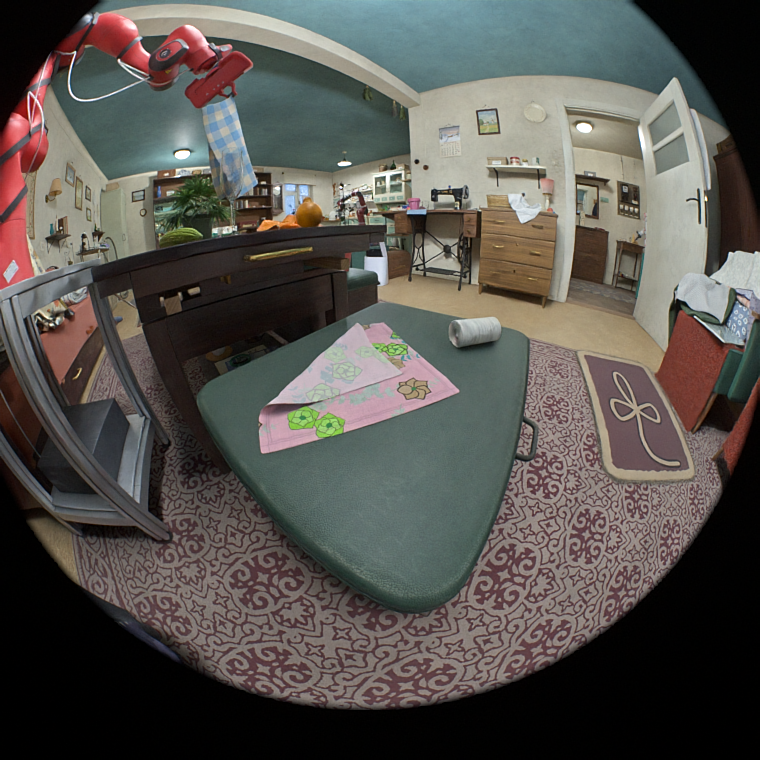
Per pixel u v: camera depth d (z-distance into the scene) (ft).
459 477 0.454
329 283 2.035
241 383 0.835
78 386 1.587
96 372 2.350
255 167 14.642
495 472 0.450
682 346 1.125
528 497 1.162
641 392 1.617
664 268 2.377
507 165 5.339
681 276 1.663
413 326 1.321
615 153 5.718
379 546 0.305
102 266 0.523
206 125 1.197
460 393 0.762
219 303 1.346
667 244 2.153
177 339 1.152
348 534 0.334
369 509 0.393
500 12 1.606
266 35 2.554
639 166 4.802
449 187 6.738
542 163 4.994
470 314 5.141
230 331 1.439
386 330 1.273
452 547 0.281
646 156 2.243
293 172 18.127
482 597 0.490
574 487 1.045
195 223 1.876
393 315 1.503
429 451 0.542
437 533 0.320
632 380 1.923
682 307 1.229
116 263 0.577
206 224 1.980
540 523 0.891
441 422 0.641
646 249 3.412
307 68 4.831
